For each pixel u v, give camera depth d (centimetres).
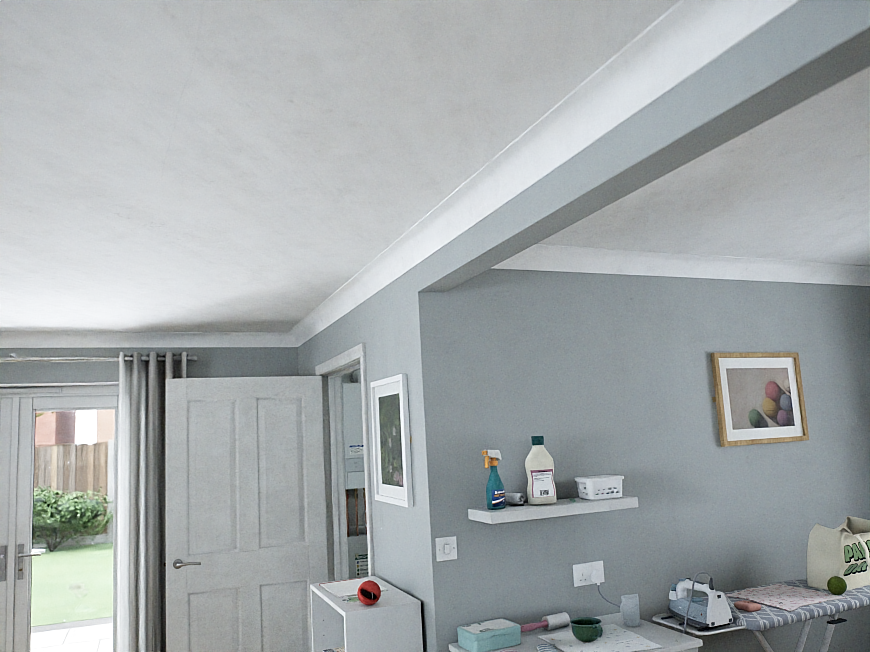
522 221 199.5
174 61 138.2
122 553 425.8
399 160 195.0
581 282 307.6
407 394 286.1
